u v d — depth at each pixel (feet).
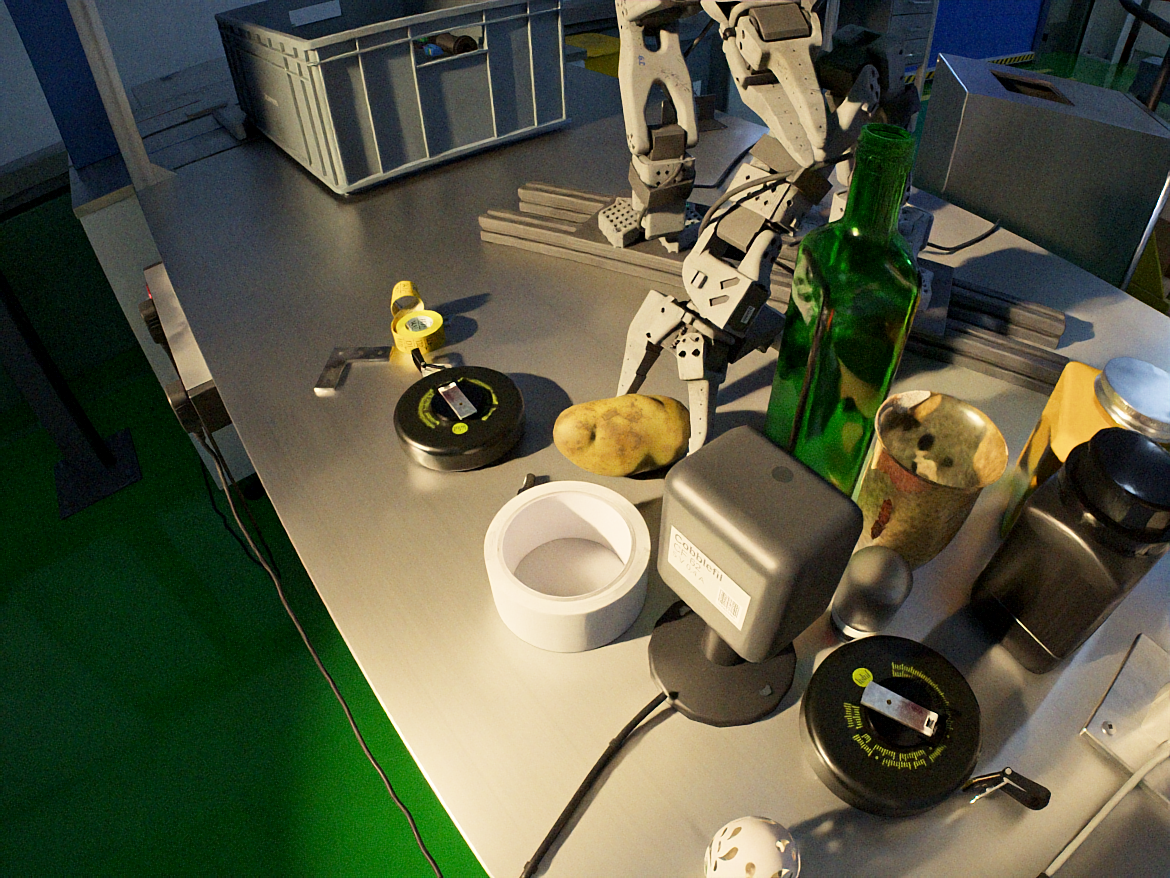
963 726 1.075
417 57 3.524
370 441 1.784
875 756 1.056
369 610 1.413
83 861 3.297
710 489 0.941
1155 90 4.493
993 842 0.989
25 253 5.799
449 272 2.389
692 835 1.063
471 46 3.242
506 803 1.118
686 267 1.562
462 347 2.061
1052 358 1.777
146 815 3.541
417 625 1.384
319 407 1.894
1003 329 2.015
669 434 1.565
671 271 2.243
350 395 1.925
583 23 8.648
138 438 6.016
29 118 5.412
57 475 5.656
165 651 4.387
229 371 2.043
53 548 5.069
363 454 1.750
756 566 0.876
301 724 4.017
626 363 1.655
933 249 2.421
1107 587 0.974
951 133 4.650
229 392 1.967
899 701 1.103
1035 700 1.169
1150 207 4.242
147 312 2.564
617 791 1.126
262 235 2.724
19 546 5.087
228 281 2.460
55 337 6.462
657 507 1.584
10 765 3.698
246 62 3.393
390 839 3.510
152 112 4.573
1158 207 4.217
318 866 3.387
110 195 3.374
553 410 1.839
